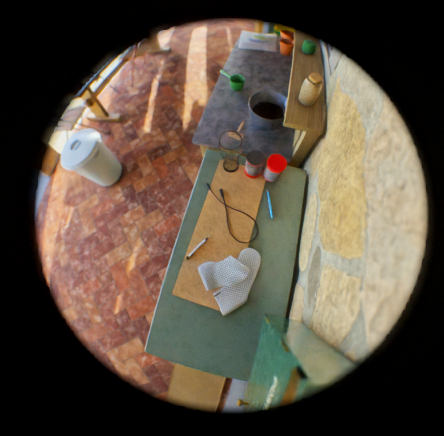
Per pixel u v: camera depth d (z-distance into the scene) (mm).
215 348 561
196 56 2437
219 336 573
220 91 992
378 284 249
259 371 386
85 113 2140
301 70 744
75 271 1529
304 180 740
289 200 714
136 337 1376
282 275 631
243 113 937
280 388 246
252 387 393
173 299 608
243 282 621
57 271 1522
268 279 627
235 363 546
